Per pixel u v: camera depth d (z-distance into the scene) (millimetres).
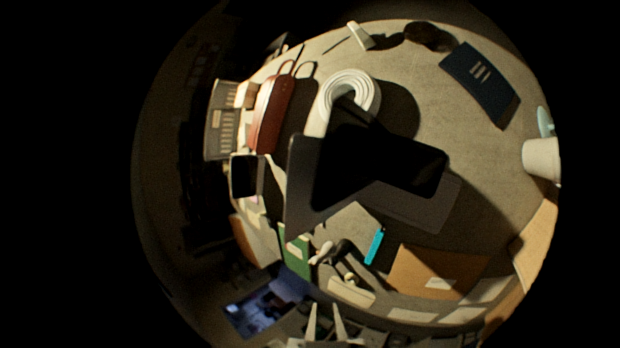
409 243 309
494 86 119
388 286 349
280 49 632
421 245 292
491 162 181
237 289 1787
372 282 381
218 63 1253
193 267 1278
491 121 163
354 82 267
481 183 202
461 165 227
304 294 2219
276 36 1690
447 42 158
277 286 3101
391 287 344
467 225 226
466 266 216
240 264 2329
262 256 1144
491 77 114
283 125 486
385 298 363
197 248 1235
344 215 397
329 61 348
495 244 169
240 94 562
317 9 1080
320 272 507
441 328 740
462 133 215
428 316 268
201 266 1558
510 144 137
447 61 174
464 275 215
